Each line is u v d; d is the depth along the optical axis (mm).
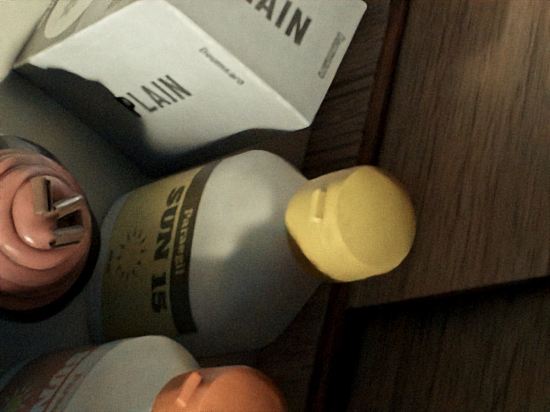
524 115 532
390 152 593
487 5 577
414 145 581
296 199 465
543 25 543
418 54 604
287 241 470
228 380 413
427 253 548
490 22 571
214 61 498
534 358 495
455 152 558
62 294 516
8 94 559
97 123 570
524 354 500
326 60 516
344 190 449
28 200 490
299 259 464
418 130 583
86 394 463
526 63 543
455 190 549
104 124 568
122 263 544
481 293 530
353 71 629
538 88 532
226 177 504
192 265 503
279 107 506
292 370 581
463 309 535
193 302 500
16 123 559
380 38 621
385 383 556
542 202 506
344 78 632
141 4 486
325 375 565
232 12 495
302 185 471
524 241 506
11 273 492
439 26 599
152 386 443
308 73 510
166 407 420
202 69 505
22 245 489
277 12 506
